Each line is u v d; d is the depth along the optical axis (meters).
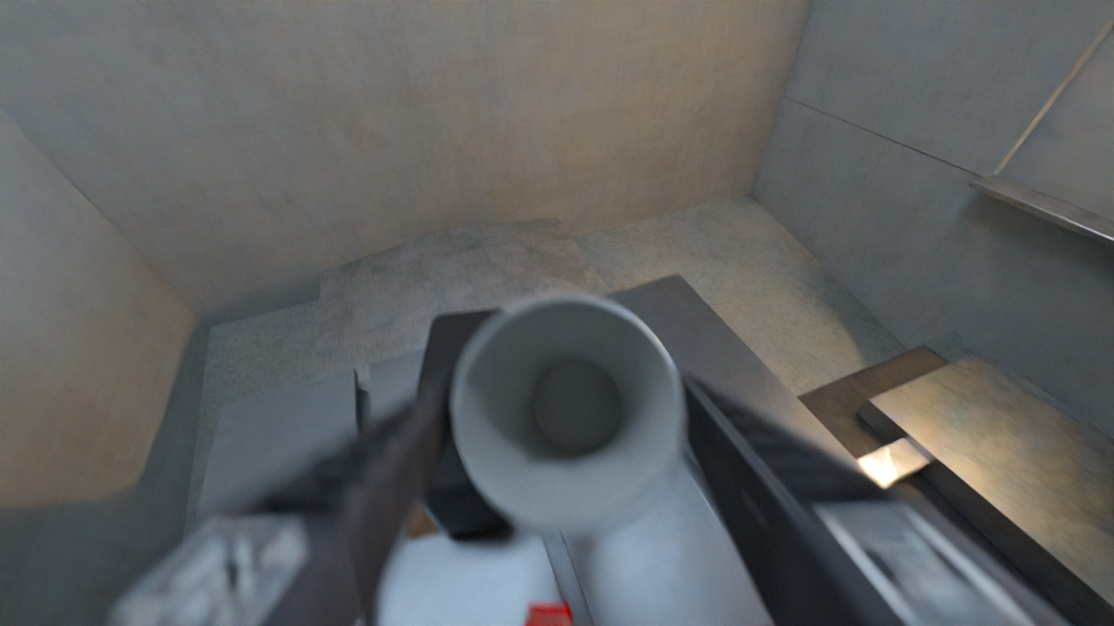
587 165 0.988
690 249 1.109
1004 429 0.633
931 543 0.065
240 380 0.833
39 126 0.603
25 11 0.530
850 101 0.909
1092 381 0.674
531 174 0.949
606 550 0.286
